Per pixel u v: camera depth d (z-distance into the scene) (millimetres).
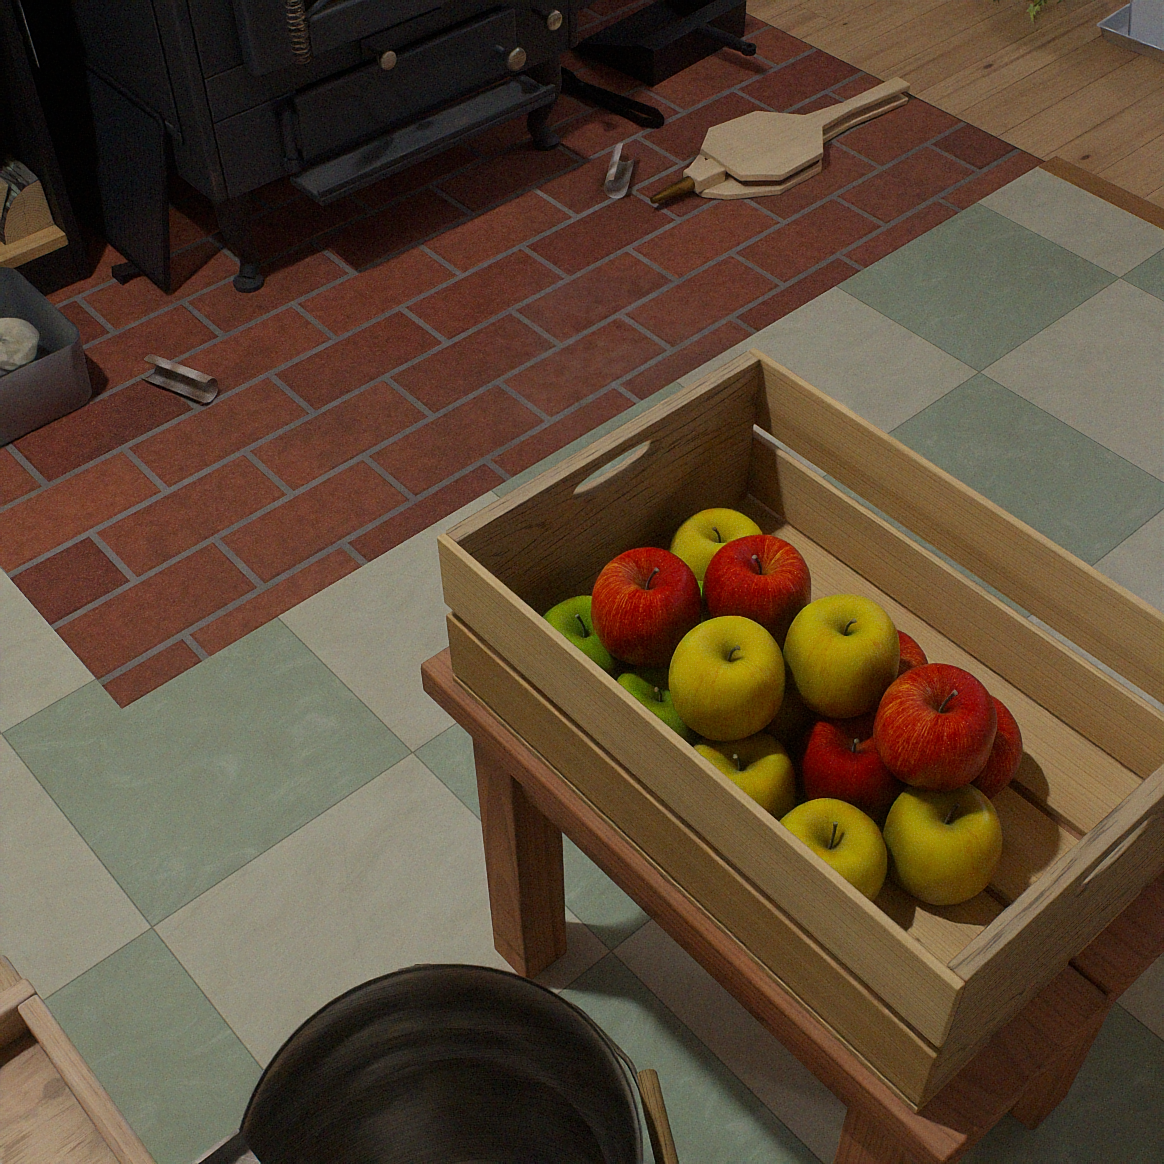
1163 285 2104
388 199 2262
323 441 1899
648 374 1983
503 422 1921
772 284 2112
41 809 1528
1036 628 1055
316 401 1951
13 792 1542
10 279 1993
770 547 1031
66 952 1419
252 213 2240
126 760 1568
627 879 1029
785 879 871
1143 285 2104
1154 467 1855
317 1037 1091
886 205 2242
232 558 1766
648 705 1016
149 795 1539
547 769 1066
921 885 957
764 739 996
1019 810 1031
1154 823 893
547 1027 1117
